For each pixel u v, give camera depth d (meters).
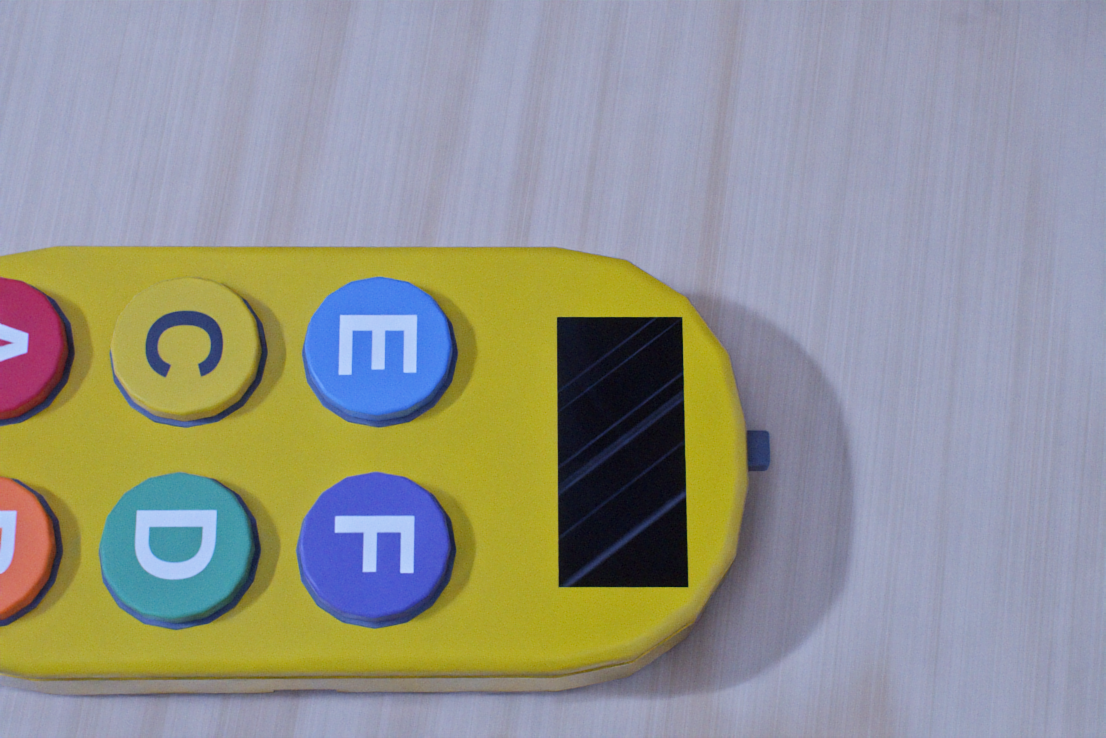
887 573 0.370
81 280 0.359
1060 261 0.385
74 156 0.390
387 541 0.343
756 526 0.372
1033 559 0.371
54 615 0.344
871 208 0.388
